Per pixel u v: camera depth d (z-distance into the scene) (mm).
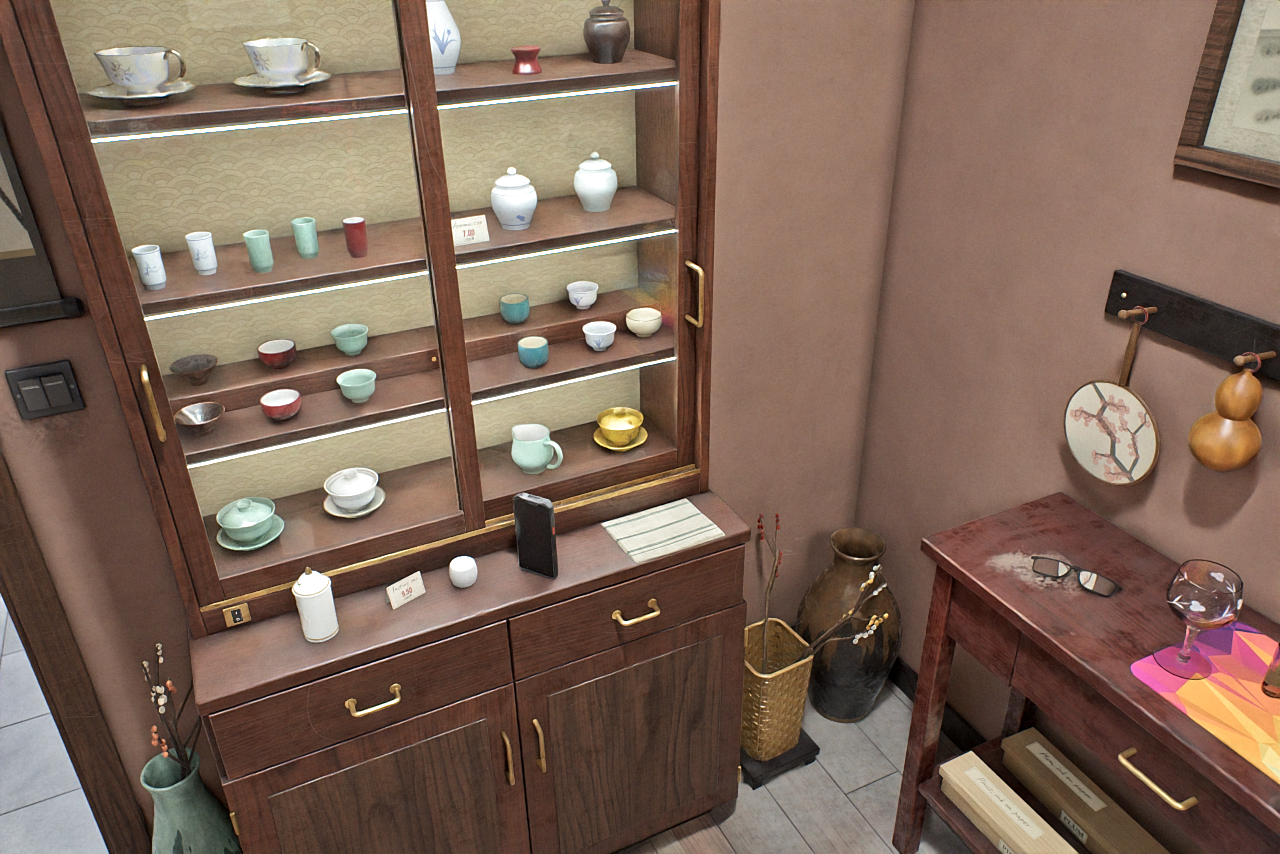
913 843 2051
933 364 2105
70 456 1590
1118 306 1630
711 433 2177
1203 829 1346
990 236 1874
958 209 1935
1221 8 1367
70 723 1783
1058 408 1817
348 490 1669
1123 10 1525
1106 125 1595
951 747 2324
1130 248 1604
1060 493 1843
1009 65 1745
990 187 1847
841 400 2312
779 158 1939
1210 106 1417
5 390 1506
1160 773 1390
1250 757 1285
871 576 2082
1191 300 1509
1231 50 1383
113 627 1752
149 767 1794
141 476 1654
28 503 1594
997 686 2157
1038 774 1889
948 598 1723
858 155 2021
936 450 2161
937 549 1695
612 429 1842
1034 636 1523
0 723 2459
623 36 1521
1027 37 1697
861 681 2264
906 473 2278
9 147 1374
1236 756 1290
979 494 2066
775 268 2054
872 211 2102
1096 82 1594
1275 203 1382
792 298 2110
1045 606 1557
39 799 2250
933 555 1705
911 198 2051
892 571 2420
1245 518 1530
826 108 1936
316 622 1486
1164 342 1587
